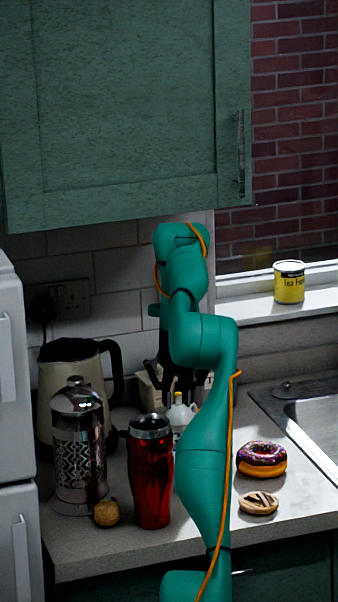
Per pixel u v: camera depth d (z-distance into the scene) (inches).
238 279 127.06
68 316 115.63
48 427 109.40
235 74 100.42
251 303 124.36
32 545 93.86
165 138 100.68
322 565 104.20
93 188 99.88
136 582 99.63
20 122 96.66
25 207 98.76
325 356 124.58
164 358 102.05
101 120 98.75
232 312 122.38
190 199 102.50
